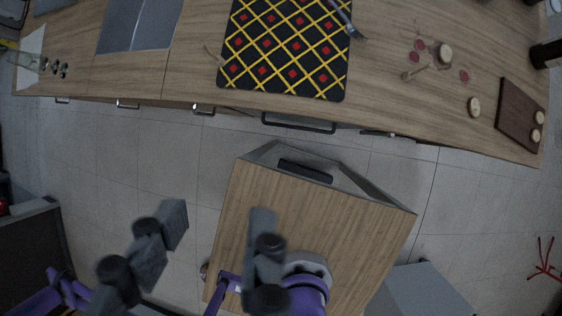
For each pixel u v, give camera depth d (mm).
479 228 1378
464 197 1363
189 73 464
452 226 1396
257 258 68
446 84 422
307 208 463
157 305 1701
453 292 922
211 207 1505
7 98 1628
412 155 1365
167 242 82
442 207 1387
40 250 1342
